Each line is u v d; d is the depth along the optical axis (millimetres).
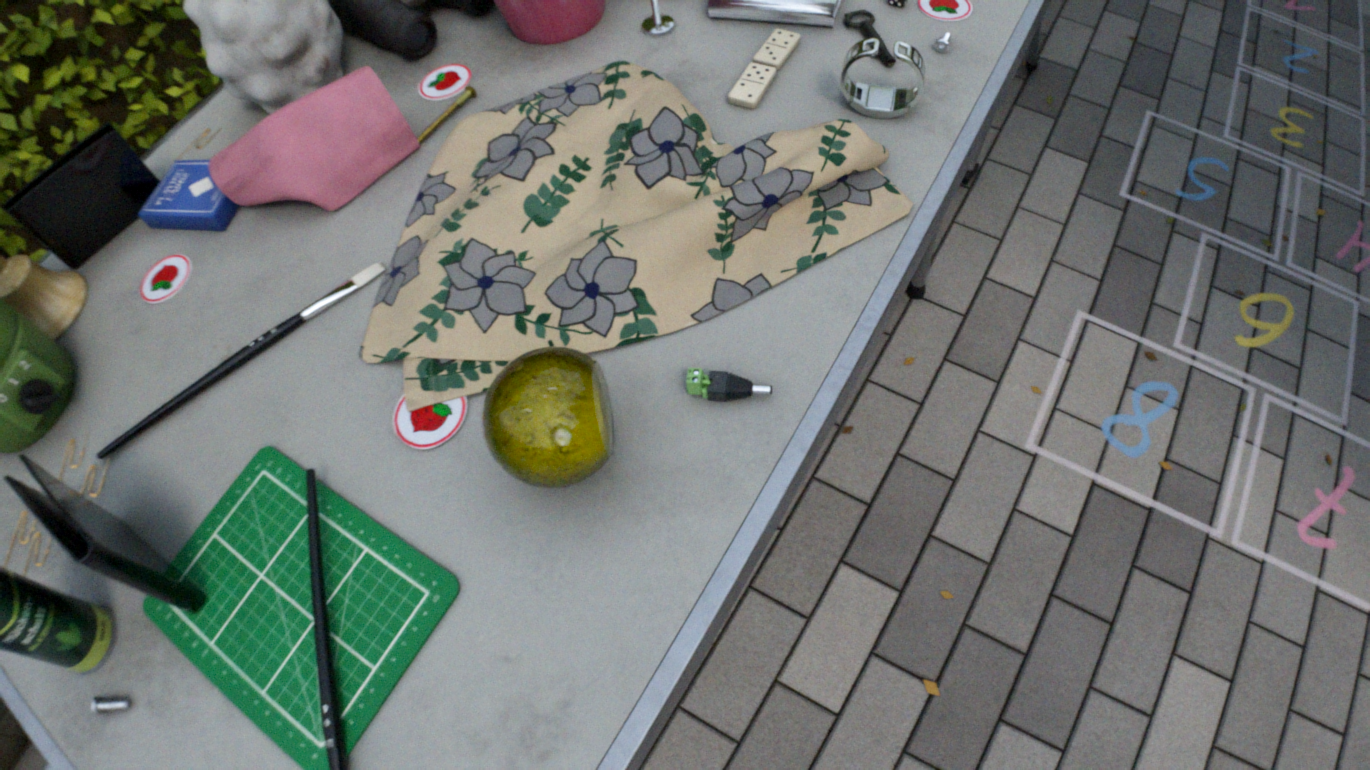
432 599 397
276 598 403
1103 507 1092
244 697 374
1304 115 1495
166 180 585
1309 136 1460
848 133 497
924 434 1183
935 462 1158
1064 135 1501
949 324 1284
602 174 531
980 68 586
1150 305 1277
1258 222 1346
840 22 631
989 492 1124
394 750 359
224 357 501
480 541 416
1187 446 1128
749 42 625
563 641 383
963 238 1378
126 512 443
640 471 430
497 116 572
